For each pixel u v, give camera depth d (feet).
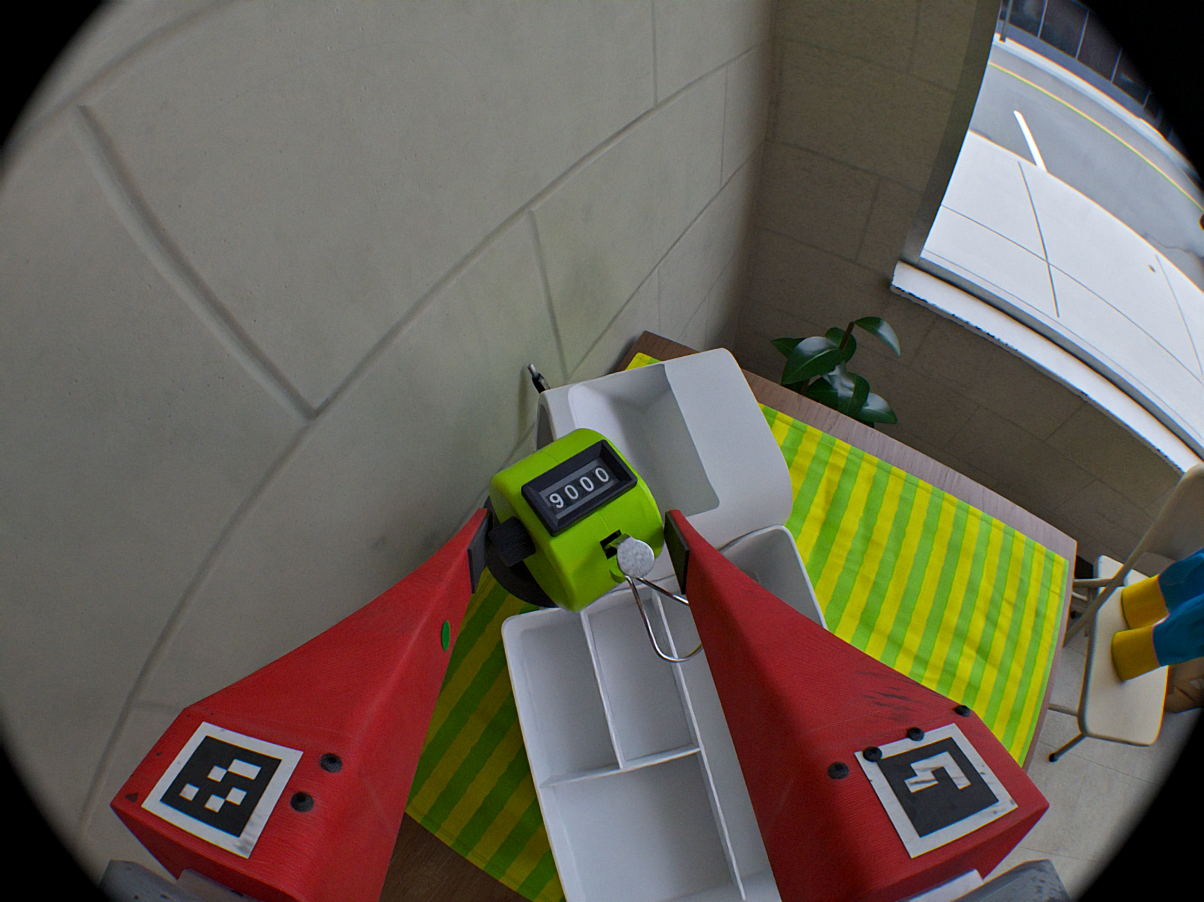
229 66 0.358
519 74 0.788
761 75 1.913
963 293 2.530
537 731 0.862
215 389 0.577
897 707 0.182
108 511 0.456
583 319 1.520
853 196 2.379
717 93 1.592
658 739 0.845
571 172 1.104
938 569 1.317
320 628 0.995
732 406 0.817
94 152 0.266
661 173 1.518
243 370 0.611
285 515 0.796
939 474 1.482
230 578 0.713
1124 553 2.580
